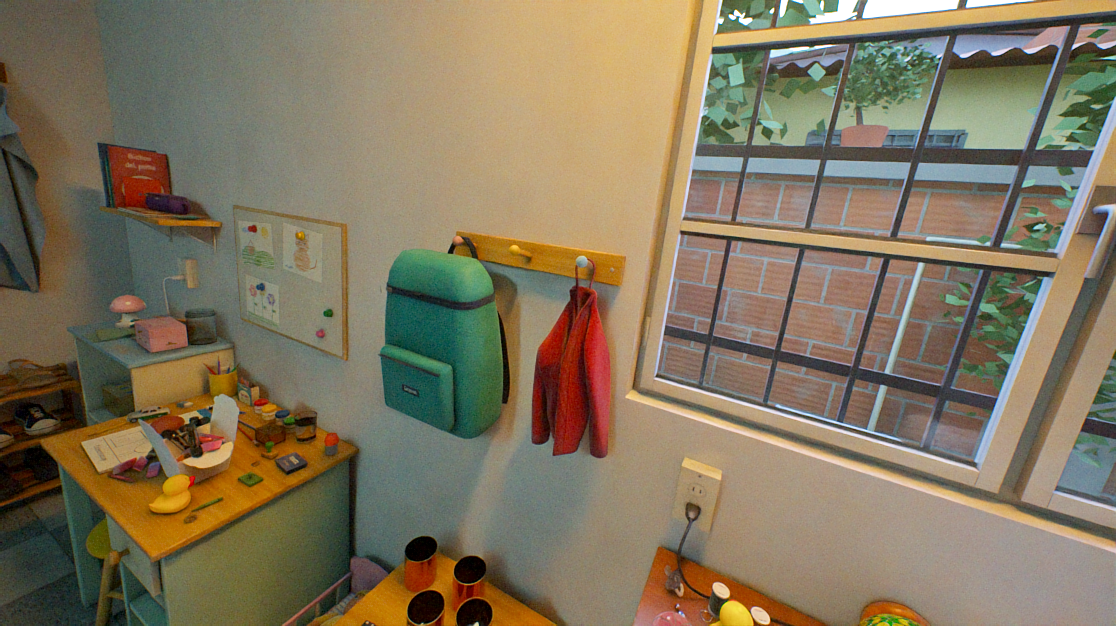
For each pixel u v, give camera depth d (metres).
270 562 1.082
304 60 1.114
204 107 1.388
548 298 0.860
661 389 0.800
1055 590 0.555
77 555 1.210
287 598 1.150
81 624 1.207
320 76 1.093
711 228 0.716
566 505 0.917
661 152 0.709
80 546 1.211
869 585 0.657
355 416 1.244
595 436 0.773
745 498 0.728
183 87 1.432
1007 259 0.549
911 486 0.615
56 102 1.608
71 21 1.603
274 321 1.354
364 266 1.123
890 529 0.632
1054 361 0.558
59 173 1.647
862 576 0.660
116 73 1.658
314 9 1.066
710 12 0.667
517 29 0.804
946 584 0.609
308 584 1.204
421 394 0.802
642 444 0.807
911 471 0.650
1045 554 0.554
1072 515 0.555
